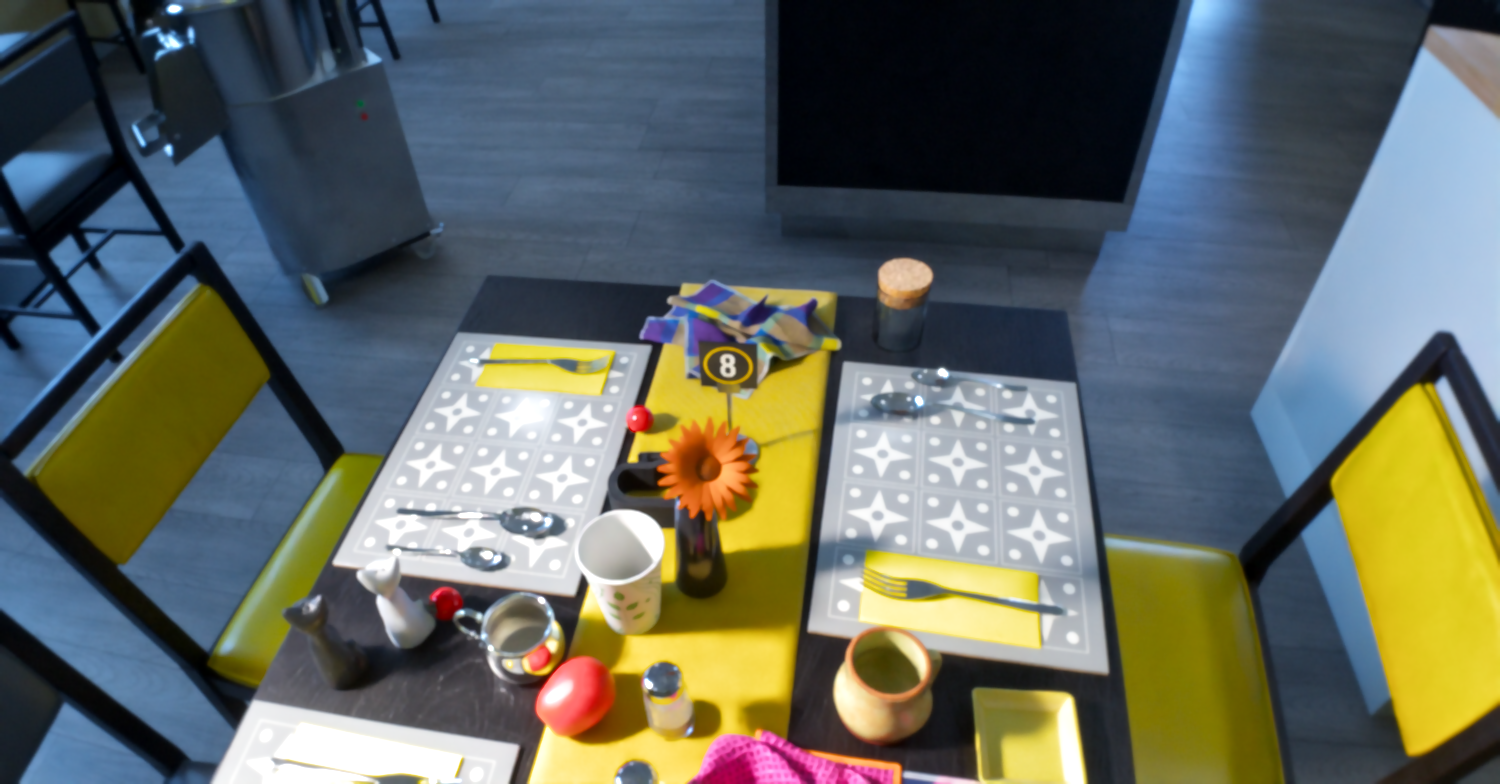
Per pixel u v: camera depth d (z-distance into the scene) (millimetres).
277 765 758
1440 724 741
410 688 813
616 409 1042
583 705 738
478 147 3116
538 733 772
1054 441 949
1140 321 2184
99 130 3611
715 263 2504
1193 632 1085
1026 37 1982
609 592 762
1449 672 742
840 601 833
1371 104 2907
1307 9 3521
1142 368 2067
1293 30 3368
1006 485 913
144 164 3314
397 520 950
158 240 2886
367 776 737
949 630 799
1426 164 1310
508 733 774
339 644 798
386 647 846
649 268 2515
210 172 3195
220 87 2063
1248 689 1026
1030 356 1052
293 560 1294
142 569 1896
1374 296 1469
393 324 2433
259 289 2616
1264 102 2943
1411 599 821
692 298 1175
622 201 2778
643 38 3674
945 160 2253
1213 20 3459
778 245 2539
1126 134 2092
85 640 1772
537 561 896
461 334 1167
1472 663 716
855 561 864
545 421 1038
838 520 900
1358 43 3269
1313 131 2789
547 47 3696
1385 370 1436
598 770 742
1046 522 876
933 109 2161
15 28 3759
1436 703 750
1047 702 736
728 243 2568
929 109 2163
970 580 834
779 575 864
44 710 921
